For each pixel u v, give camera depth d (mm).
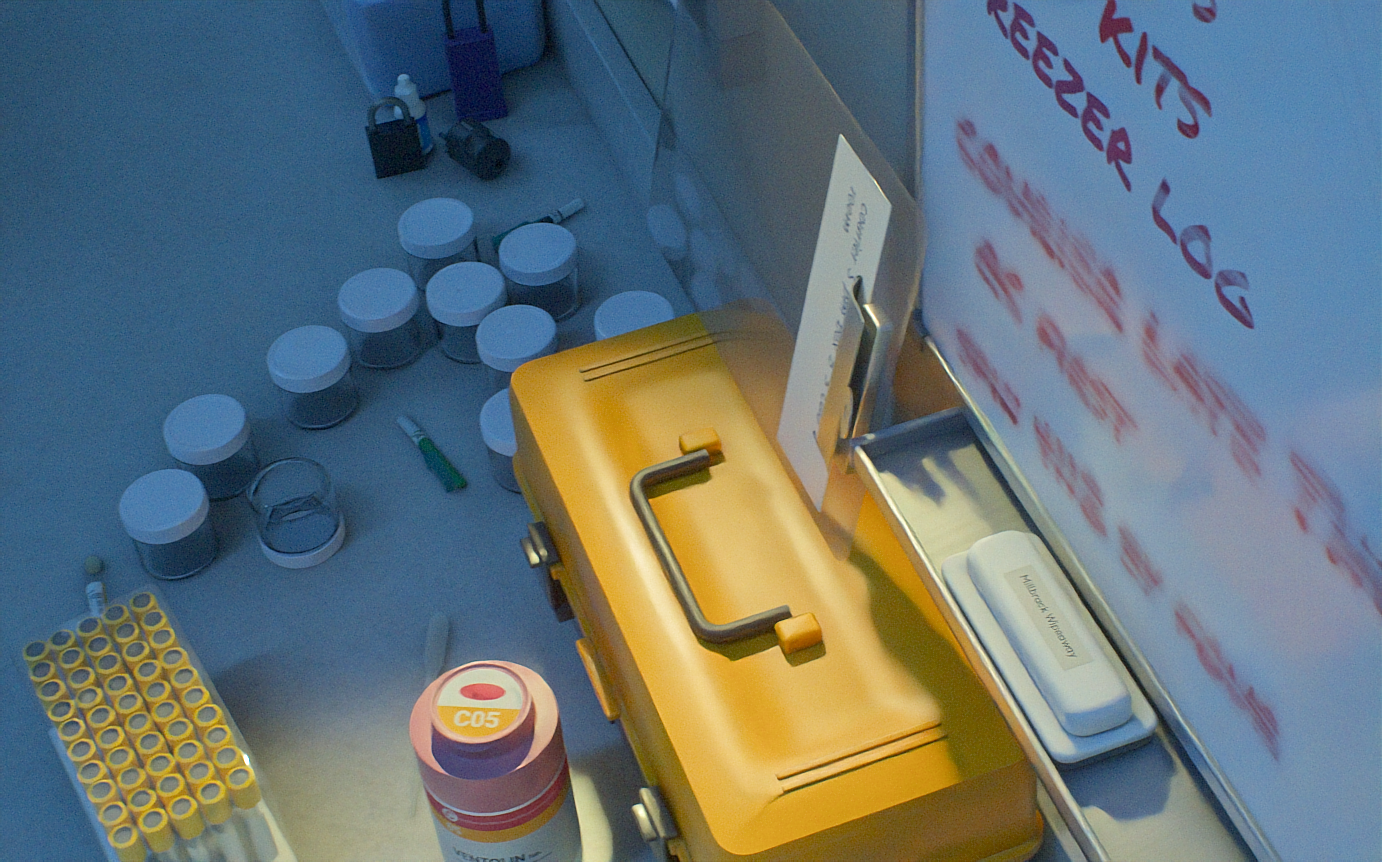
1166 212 778
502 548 1412
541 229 1556
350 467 1476
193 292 1618
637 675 1115
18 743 1329
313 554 1405
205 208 1689
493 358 1467
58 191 1718
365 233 1652
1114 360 864
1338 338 685
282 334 1577
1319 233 676
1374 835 767
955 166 973
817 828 1034
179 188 1709
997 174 926
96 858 1264
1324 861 815
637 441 1225
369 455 1482
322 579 1405
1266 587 792
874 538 1156
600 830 1251
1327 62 641
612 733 1300
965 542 1015
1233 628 831
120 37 1866
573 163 1693
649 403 1246
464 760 1127
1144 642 926
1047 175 874
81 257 1658
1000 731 1063
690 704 1088
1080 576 965
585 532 1180
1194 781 911
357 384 1534
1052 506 985
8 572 1431
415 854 1249
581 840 1229
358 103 1771
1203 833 893
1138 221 803
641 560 1157
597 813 1260
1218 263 750
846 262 1077
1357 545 714
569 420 1237
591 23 1653
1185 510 841
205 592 1405
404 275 1530
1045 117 858
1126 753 924
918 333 1083
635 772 1278
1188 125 739
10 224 1693
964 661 1095
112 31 1873
